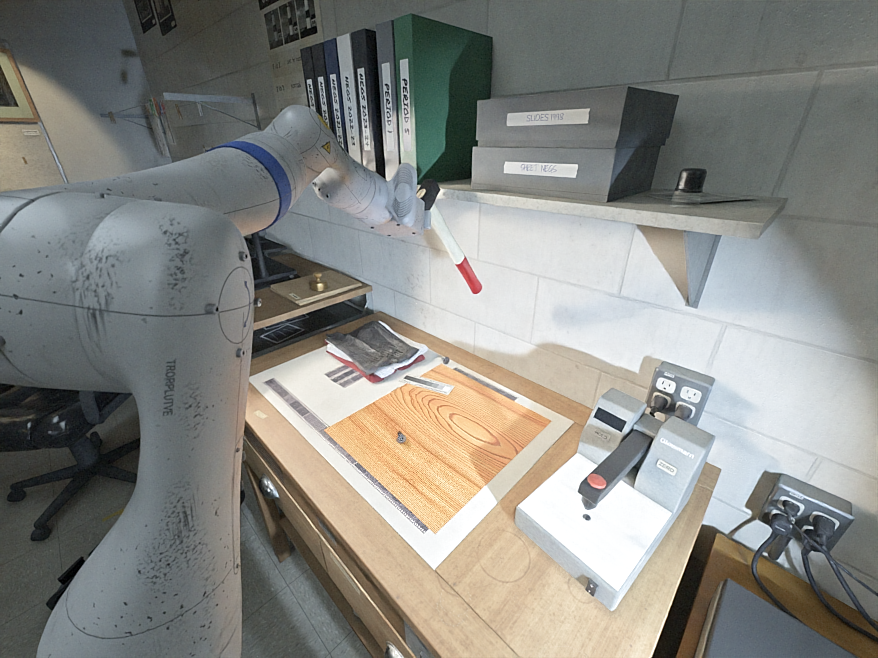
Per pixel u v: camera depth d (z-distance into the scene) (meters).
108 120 2.693
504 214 0.977
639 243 0.771
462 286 1.173
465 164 0.896
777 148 0.586
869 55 0.497
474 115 0.868
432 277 1.258
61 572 1.488
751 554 0.784
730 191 0.642
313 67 0.922
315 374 1.133
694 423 0.770
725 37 0.585
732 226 0.445
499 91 0.875
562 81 0.772
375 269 1.482
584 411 0.969
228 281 0.172
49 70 2.429
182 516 0.172
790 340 0.652
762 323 0.672
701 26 0.600
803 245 0.601
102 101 2.642
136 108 2.778
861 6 0.488
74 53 2.482
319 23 1.227
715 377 0.754
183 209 0.161
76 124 2.588
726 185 0.644
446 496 0.743
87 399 1.538
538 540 0.637
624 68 0.690
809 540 0.625
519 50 0.812
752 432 0.741
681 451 0.636
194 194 0.252
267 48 1.491
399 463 0.819
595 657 0.512
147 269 0.142
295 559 1.526
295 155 0.352
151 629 0.173
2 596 1.411
